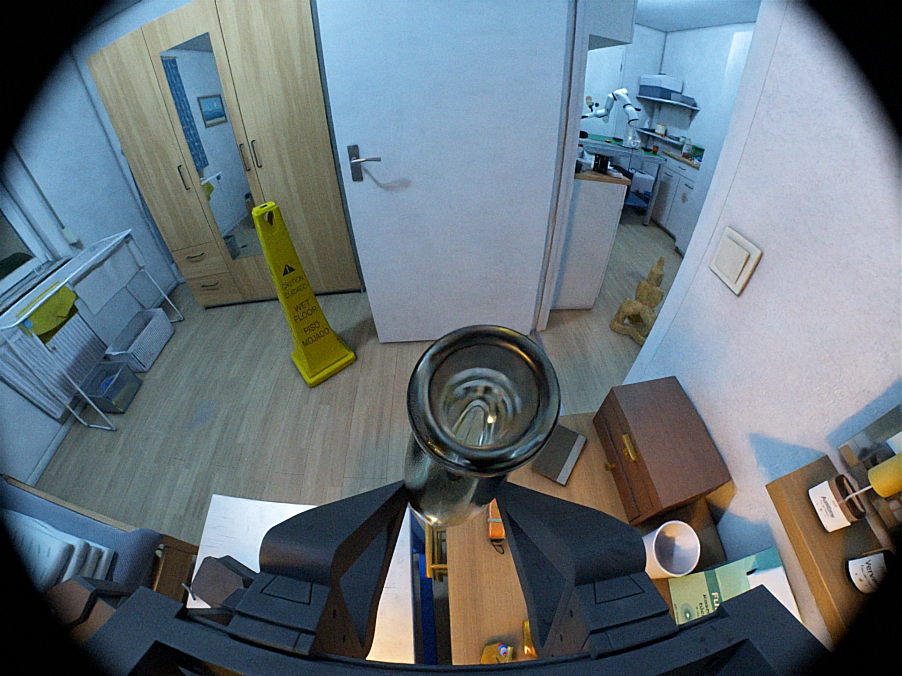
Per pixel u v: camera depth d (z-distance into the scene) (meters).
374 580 0.081
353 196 1.158
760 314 0.315
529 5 0.661
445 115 0.955
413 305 1.586
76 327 1.279
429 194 1.181
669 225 2.817
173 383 1.543
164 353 1.744
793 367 0.261
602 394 1.473
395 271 1.436
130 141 1.078
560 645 0.053
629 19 0.779
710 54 1.817
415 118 0.956
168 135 1.132
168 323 1.870
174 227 1.547
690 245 0.457
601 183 1.359
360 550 0.071
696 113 2.316
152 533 0.593
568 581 0.056
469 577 0.359
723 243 0.360
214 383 1.554
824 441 0.208
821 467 0.193
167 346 1.799
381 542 0.096
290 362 1.674
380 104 0.906
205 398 1.471
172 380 1.561
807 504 0.172
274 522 0.508
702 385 0.448
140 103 0.953
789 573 0.213
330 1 0.613
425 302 1.577
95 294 1.135
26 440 0.884
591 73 2.739
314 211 1.653
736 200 0.328
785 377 0.273
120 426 1.273
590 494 0.438
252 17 0.832
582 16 0.691
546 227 1.305
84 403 1.350
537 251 1.393
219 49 0.898
